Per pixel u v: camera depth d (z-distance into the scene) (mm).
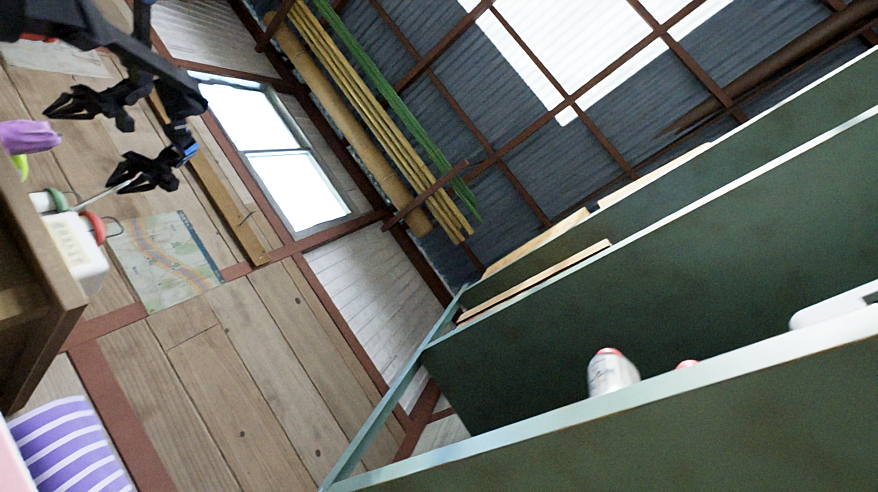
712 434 285
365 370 1488
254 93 2234
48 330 537
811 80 1719
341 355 1446
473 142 2399
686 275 626
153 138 1417
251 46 2603
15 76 1172
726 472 285
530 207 2310
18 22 376
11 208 520
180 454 905
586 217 1054
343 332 1520
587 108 2109
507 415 833
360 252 2085
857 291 349
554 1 2108
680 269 629
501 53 2245
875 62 733
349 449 630
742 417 274
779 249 564
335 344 1456
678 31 1895
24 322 526
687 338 642
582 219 1121
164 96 707
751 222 574
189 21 2217
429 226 2120
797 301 566
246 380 1126
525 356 788
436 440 1372
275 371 1210
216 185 1475
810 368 251
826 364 247
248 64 2436
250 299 1303
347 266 1929
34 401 783
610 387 427
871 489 247
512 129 2286
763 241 571
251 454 1016
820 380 249
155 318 1046
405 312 2053
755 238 575
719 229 594
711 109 1864
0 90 1113
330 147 2537
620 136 2061
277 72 2667
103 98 827
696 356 641
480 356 838
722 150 867
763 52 1777
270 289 1388
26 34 1117
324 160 2404
